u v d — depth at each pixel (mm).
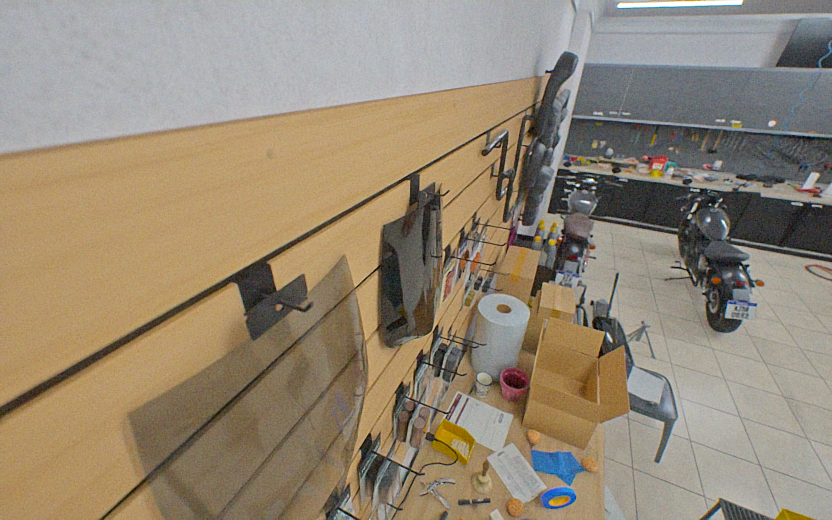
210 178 308
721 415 2616
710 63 4923
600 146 5974
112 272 256
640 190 5366
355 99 510
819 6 3800
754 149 5143
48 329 230
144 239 271
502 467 1406
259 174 356
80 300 242
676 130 5430
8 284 207
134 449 305
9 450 227
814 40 4289
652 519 1998
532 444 1496
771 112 4619
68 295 235
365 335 685
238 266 360
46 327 229
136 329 298
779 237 4878
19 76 207
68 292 235
